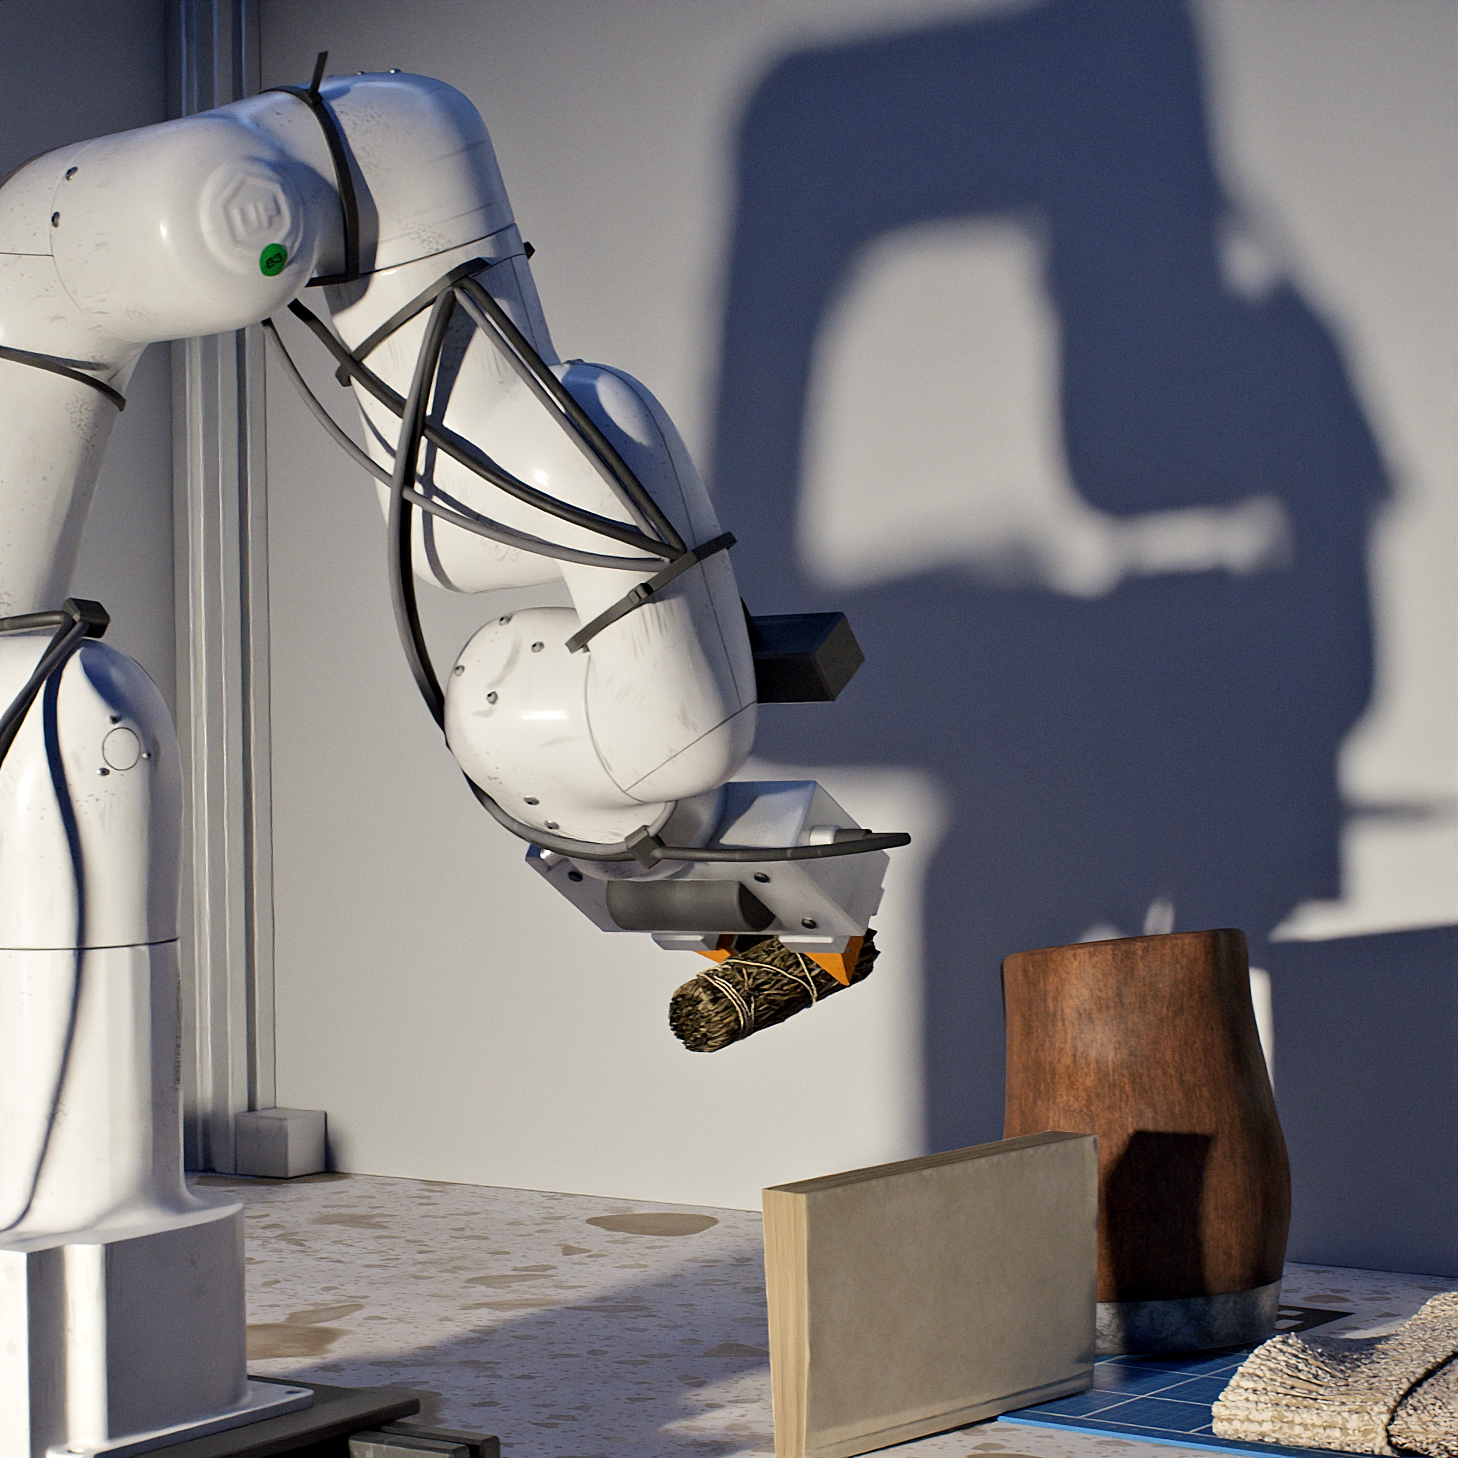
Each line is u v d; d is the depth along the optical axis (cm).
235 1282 136.2
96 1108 133.7
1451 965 182.9
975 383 196.6
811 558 202.6
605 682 143.4
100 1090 133.7
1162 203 190.3
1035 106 194.1
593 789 146.4
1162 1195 161.0
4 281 144.2
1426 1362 146.1
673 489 143.2
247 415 222.5
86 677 133.7
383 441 144.9
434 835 217.6
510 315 143.6
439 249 141.9
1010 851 196.3
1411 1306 175.9
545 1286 183.7
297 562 222.7
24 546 145.8
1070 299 193.4
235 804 221.6
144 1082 134.8
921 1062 199.8
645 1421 152.6
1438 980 183.3
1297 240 186.2
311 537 222.0
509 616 148.7
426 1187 216.2
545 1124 213.8
